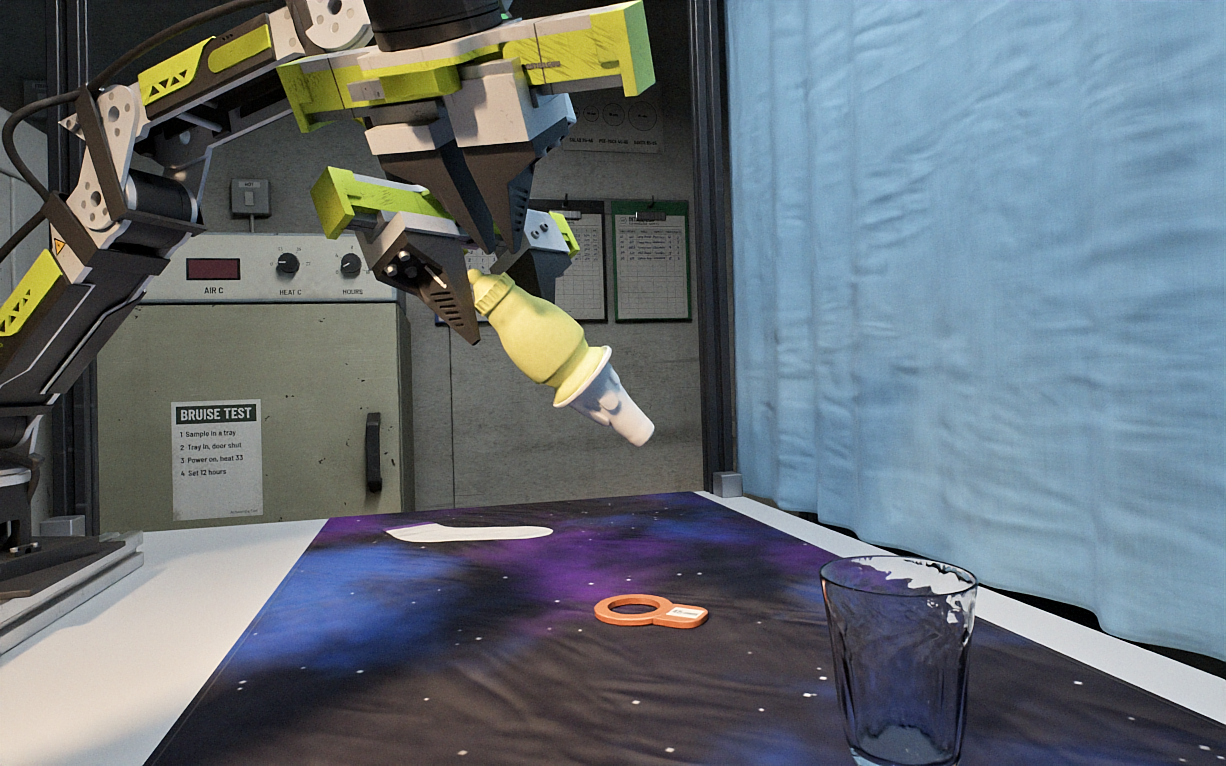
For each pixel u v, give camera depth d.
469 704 0.461
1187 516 0.508
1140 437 0.526
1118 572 0.538
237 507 1.347
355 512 1.392
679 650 0.539
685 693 0.467
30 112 0.540
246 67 0.506
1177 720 0.412
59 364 0.635
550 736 0.417
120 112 0.547
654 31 2.145
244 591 0.734
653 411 2.113
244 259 1.361
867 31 0.837
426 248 0.405
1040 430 0.631
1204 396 0.499
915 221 0.781
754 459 1.189
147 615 0.666
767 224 1.126
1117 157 0.536
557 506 1.147
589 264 2.059
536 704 0.458
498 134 0.322
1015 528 0.652
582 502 1.176
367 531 1.003
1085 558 0.601
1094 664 0.493
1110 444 0.543
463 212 0.364
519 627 0.600
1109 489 0.544
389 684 0.496
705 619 0.598
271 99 0.580
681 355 2.137
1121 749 0.383
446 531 0.975
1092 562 0.591
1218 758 0.371
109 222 0.552
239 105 0.583
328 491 1.383
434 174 0.351
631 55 0.291
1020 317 0.643
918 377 0.783
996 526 0.664
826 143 0.939
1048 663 0.495
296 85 0.362
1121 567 0.536
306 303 1.407
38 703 0.486
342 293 1.398
